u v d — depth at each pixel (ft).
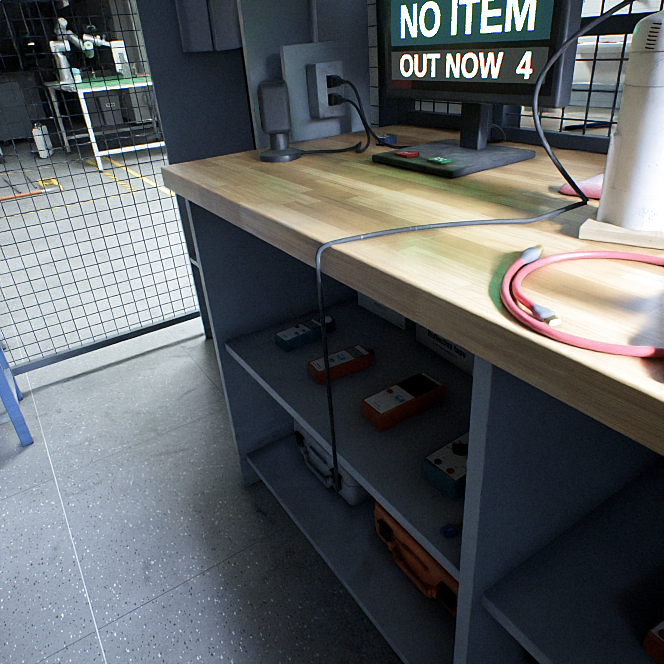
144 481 5.476
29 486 5.528
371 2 4.751
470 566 2.260
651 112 1.734
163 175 3.790
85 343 7.404
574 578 2.407
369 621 4.009
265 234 2.629
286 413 5.234
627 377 1.221
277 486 4.745
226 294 4.385
